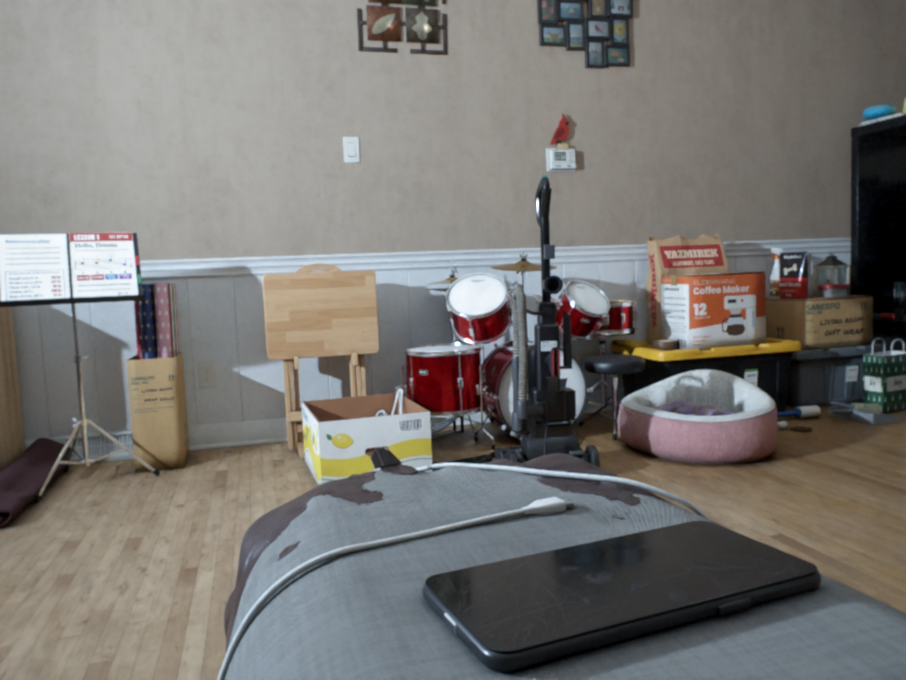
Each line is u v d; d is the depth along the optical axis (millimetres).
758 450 2778
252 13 3373
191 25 3311
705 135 4012
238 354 3462
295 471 2964
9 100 3150
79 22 3196
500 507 425
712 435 2770
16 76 3150
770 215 4154
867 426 3345
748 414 2779
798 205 4196
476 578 308
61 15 3176
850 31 4198
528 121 3749
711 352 3471
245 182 3420
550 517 405
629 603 280
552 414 2716
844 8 4177
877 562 1855
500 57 3687
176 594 1833
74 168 3233
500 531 386
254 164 3425
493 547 364
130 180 3295
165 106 3309
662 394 3327
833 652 254
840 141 4236
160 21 3278
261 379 3494
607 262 3906
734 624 277
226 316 3432
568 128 3782
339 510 434
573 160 3791
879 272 4210
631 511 411
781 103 4118
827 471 2665
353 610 303
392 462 529
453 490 463
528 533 381
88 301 2783
